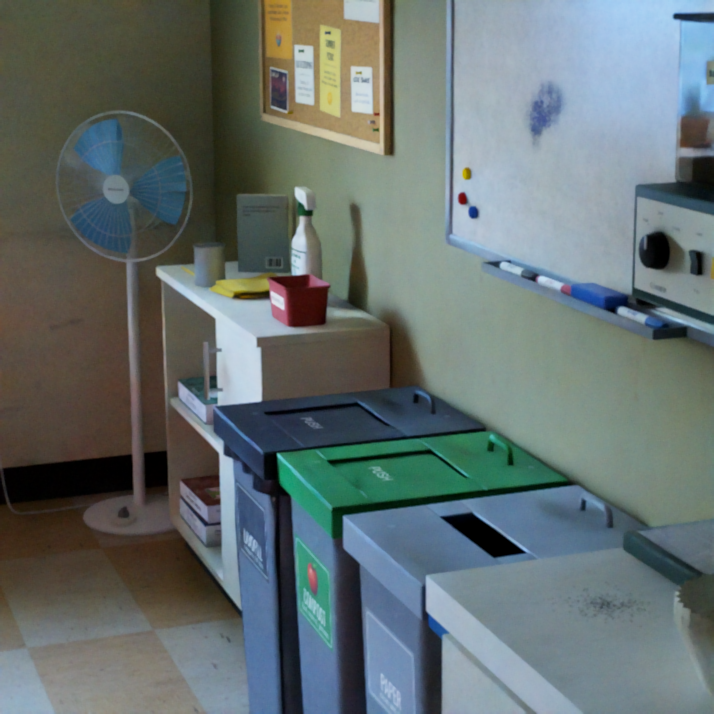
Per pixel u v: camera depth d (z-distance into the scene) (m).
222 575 4.014
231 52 4.595
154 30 4.725
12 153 4.660
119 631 3.925
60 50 4.644
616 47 2.539
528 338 2.952
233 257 4.757
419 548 2.441
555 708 1.499
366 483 2.771
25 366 4.807
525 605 1.690
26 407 4.835
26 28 4.598
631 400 2.616
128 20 4.692
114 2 4.667
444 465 2.867
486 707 1.699
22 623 3.976
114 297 4.855
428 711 2.385
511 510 2.608
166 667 3.722
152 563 4.373
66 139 4.705
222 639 3.875
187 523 4.370
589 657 1.562
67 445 4.904
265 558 3.074
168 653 3.798
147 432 4.982
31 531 4.627
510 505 2.632
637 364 2.587
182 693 3.587
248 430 3.068
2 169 4.660
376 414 3.173
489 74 2.983
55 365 4.838
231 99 4.635
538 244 2.855
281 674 3.087
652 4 2.428
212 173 4.877
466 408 3.245
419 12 3.296
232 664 3.736
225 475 3.865
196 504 4.279
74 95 4.685
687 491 2.477
